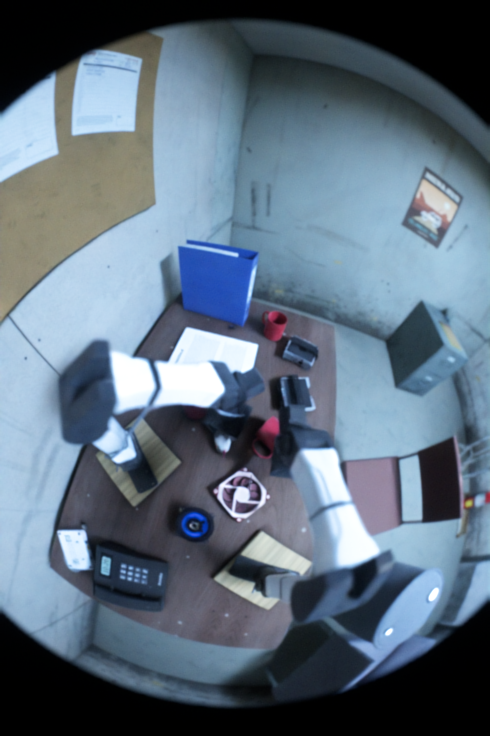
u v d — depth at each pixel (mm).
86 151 192
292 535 448
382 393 1627
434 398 1658
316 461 259
